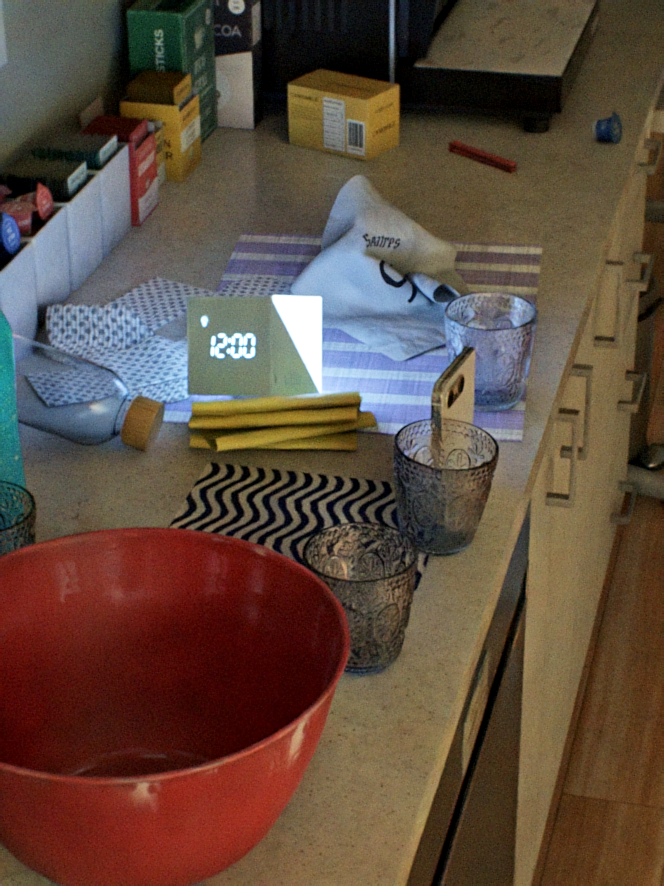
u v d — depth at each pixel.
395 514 1.695
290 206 2.325
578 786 2.750
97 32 2.390
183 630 1.397
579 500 2.489
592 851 2.629
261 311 1.777
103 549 1.384
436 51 2.579
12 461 1.579
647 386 3.461
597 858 2.616
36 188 2.082
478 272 2.146
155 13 2.383
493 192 2.358
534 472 1.790
